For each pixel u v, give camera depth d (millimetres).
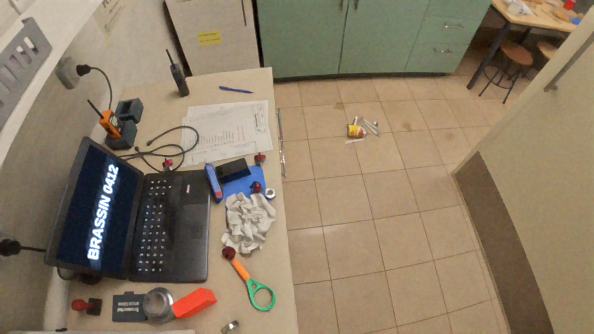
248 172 758
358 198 1546
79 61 708
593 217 707
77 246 486
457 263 1344
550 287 892
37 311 464
